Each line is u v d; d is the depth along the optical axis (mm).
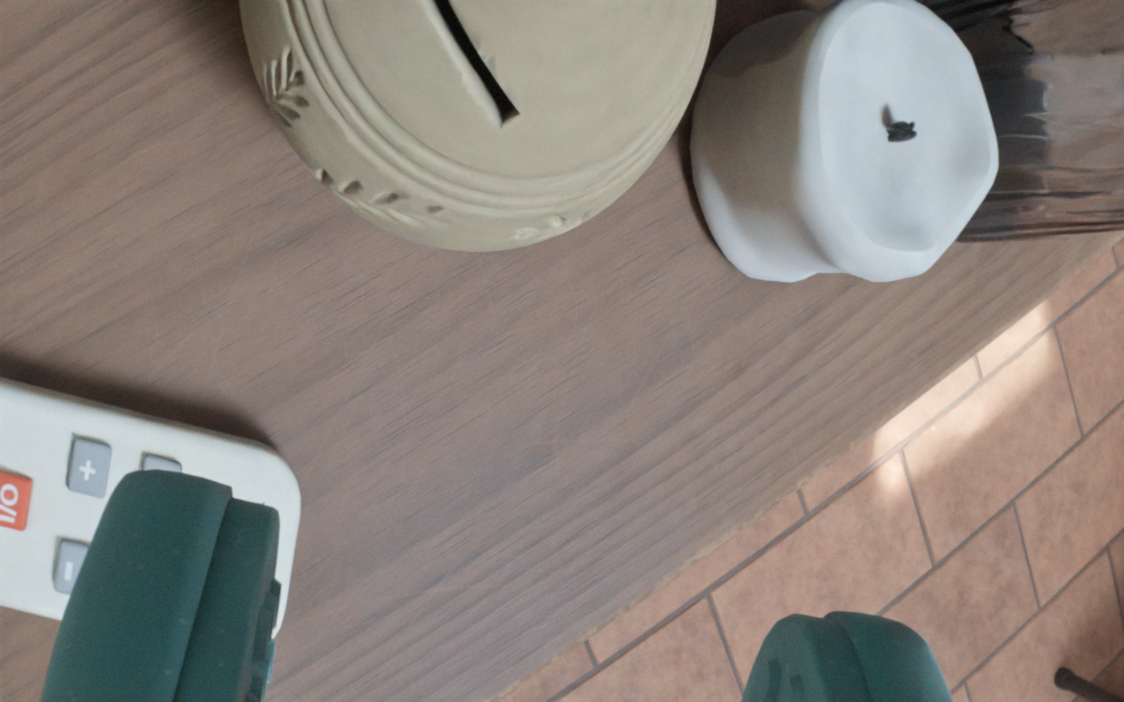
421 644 362
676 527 389
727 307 392
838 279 406
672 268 385
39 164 318
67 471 307
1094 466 1568
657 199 382
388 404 356
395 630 359
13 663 321
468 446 365
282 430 346
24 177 317
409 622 361
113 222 327
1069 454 1549
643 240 381
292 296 345
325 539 351
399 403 357
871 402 413
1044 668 1554
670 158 383
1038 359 1521
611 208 377
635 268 381
